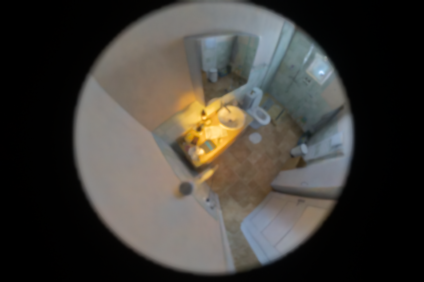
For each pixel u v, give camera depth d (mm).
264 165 1971
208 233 339
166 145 1110
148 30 215
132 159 320
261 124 1938
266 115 1947
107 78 250
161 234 155
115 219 81
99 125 191
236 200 1707
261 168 1950
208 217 533
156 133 927
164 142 1115
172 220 254
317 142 1505
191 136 1376
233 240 1297
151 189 307
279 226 729
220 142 1343
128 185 204
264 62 1191
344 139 632
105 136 209
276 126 2343
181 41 397
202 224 389
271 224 879
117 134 297
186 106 965
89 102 148
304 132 2120
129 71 336
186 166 1334
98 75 190
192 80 727
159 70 483
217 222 559
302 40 737
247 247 1168
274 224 835
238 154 2079
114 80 296
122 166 232
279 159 2007
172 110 878
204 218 476
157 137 948
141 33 205
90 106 153
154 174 422
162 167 585
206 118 1330
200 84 679
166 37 317
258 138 2116
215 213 686
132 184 226
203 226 376
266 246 540
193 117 1212
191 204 518
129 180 224
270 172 1904
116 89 344
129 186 206
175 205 365
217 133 1392
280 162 1978
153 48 330
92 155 119
